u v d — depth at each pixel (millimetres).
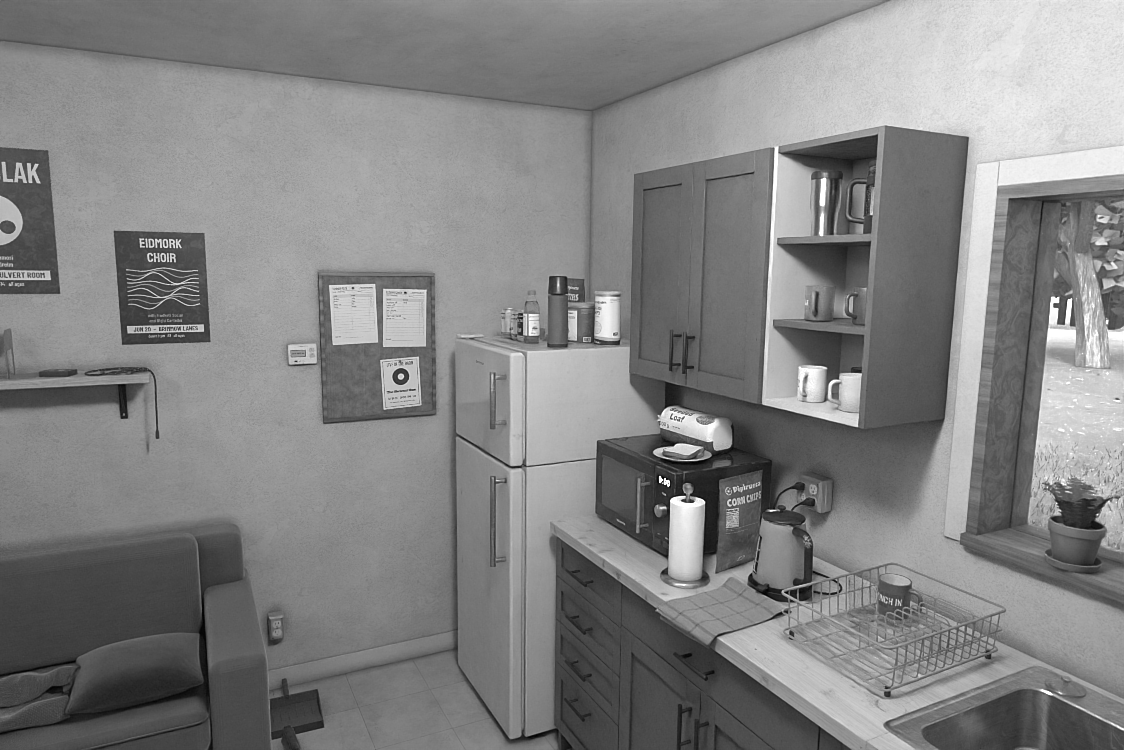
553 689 2884
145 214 2776
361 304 3163
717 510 2366
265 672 2359
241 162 2897
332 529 3248
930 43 1951
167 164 2786
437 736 2914
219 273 2914
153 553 2625
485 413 2870
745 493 2251
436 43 2494
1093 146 1619
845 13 2158
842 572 2265
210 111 2826
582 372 2755
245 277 2958
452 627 3572
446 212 3289
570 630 2652
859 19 2146
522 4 2115
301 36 2435
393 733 2929
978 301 1864
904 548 2108
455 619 3574
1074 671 1714
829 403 2084
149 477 2899
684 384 2457
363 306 3168
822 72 2279
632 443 2653
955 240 1898
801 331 2173
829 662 1742
